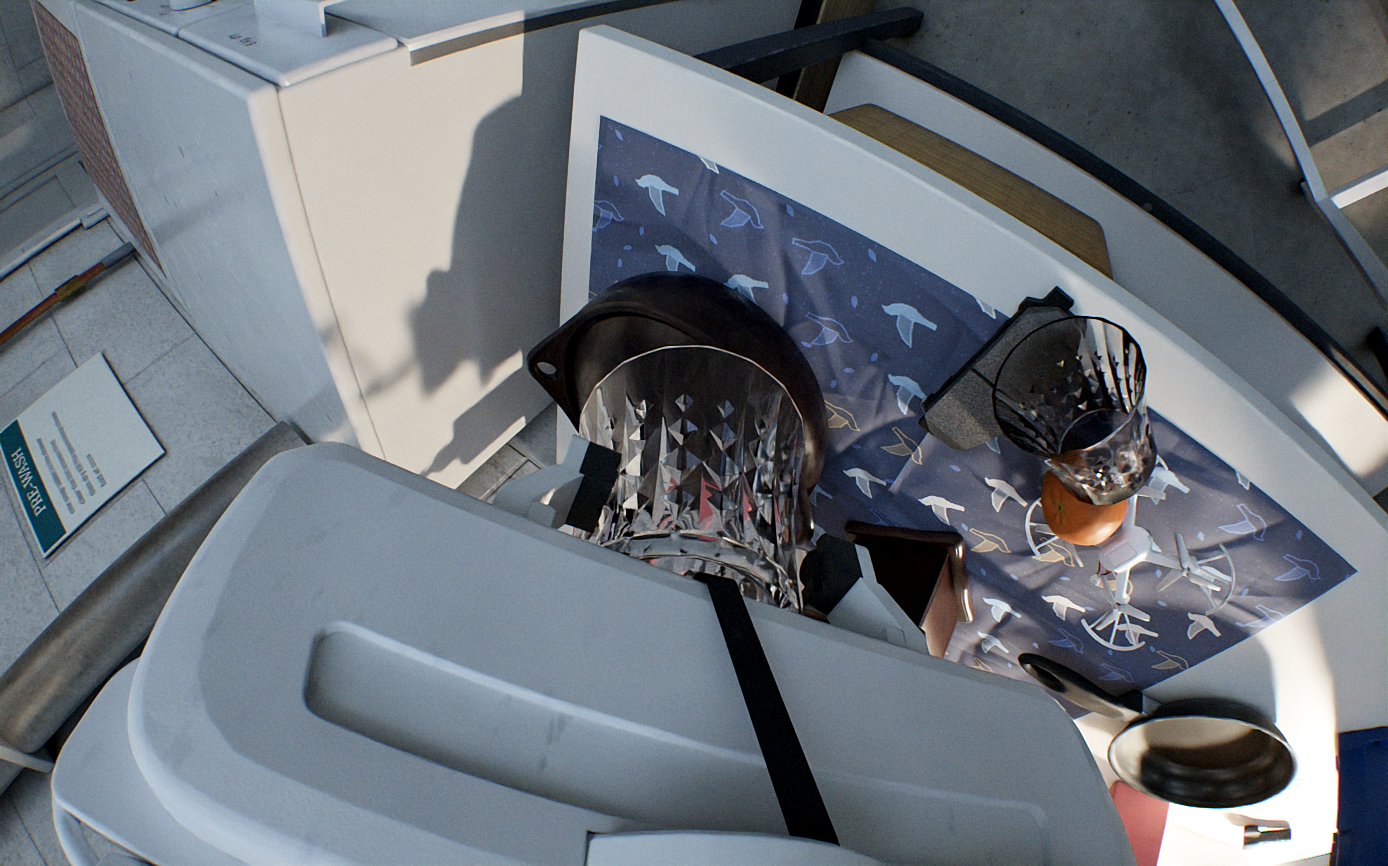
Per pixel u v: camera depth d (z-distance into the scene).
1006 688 0.133
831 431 0.515
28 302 0.839
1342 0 0.487
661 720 0.091
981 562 0.506
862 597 0.161
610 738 0.088
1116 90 0.833
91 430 0.728
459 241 0.527
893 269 0.388
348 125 0.353
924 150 0.696
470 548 0.102
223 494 0.637
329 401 0.539
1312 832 0.427
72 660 0.473
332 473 0.100
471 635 0.089
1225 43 0.667
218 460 0.772
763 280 0.456
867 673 0.119
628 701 0.092
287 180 0.336
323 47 0.322
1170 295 0.709
